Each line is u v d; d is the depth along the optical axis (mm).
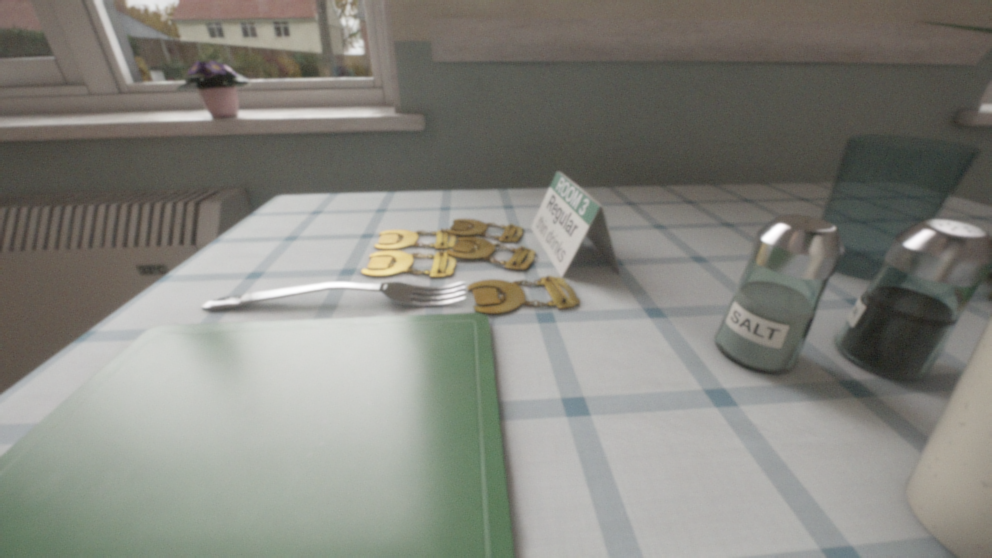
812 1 608
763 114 689
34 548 125
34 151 640
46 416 174
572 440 169
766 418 178
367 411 177
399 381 193
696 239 363
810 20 621
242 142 656
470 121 665
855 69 661
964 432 119
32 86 739
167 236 604
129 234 602
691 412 182
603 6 595
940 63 657
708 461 159
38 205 612
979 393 114
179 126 607
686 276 300
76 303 641
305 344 220
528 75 635
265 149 665
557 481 153
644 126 687
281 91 756
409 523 133
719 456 161
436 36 586
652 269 310
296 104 769
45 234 597
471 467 151
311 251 346
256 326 235
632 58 625
